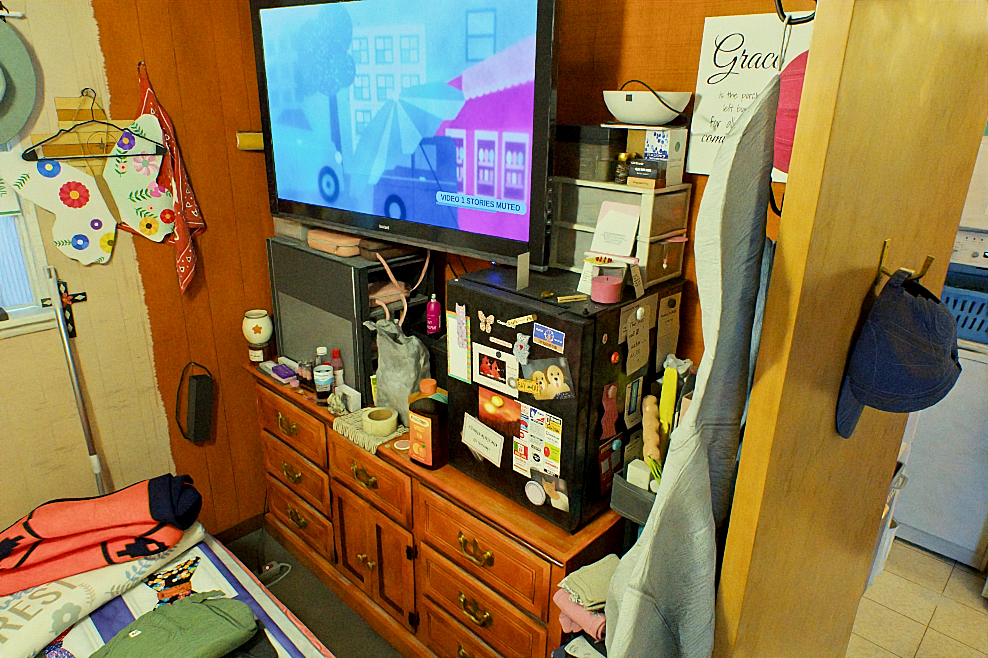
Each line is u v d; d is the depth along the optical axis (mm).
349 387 2265
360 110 1896
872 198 813
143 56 2110
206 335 2494
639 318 1575
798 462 875
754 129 703
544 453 1603
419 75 1731
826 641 1421
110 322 2236
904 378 876
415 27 1697
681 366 1652
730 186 689
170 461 2516
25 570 1611
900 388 885
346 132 1955
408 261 2247
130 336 2295
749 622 900
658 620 911
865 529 1422
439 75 1691
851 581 1463
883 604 2522
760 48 1468
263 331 2519
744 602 855
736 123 771
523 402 1612
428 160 1790
